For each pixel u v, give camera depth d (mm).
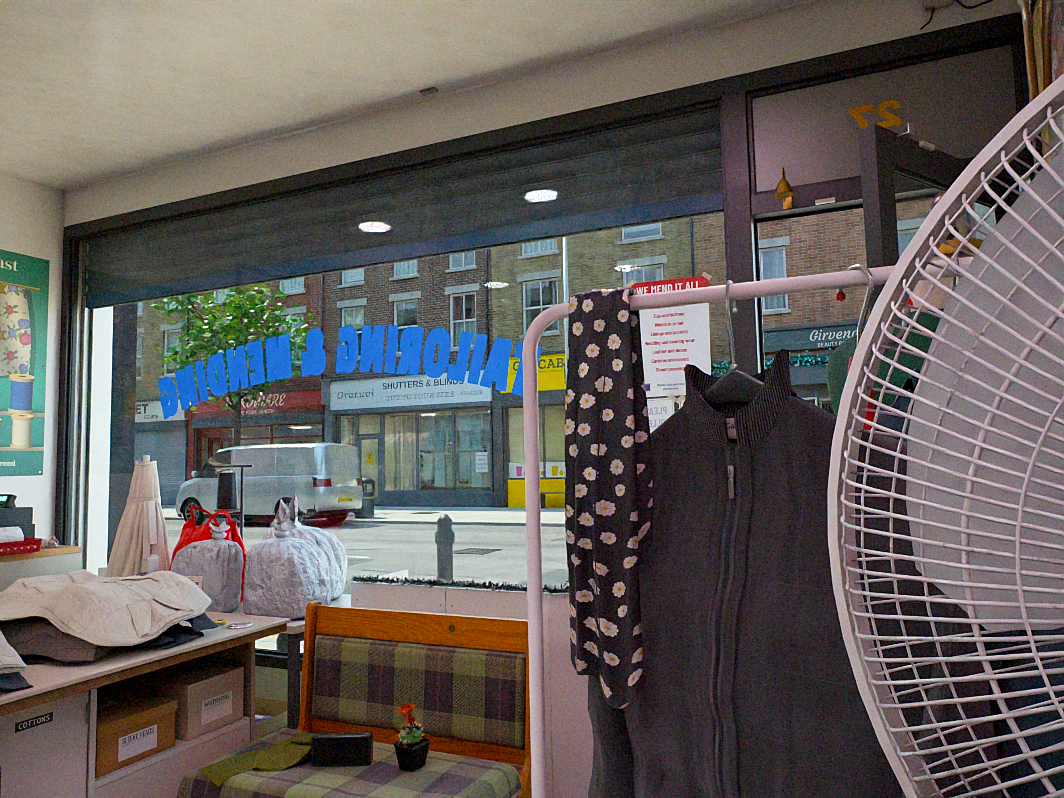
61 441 4001
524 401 970
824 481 758
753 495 834
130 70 2895
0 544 2932
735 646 804
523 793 2037
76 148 3587
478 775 1955
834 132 2514
